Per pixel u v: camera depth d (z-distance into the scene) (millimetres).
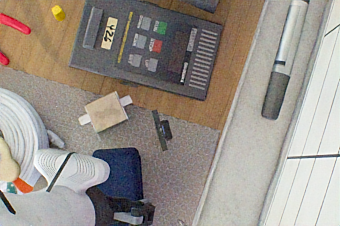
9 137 824
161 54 866
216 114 893
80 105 886
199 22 882
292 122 582
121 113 855
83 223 651
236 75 899
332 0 593
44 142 844
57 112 884
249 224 582
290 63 580
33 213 585
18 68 888
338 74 479
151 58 862
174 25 872
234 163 587
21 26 883
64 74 889
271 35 600
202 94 878
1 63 887
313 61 587
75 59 842
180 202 879
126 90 891
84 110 886
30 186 803
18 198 588
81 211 651
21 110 823
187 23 877
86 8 848
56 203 617
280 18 602
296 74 597
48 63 890
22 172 815
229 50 902
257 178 587
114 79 892
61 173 673
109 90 890
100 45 850
